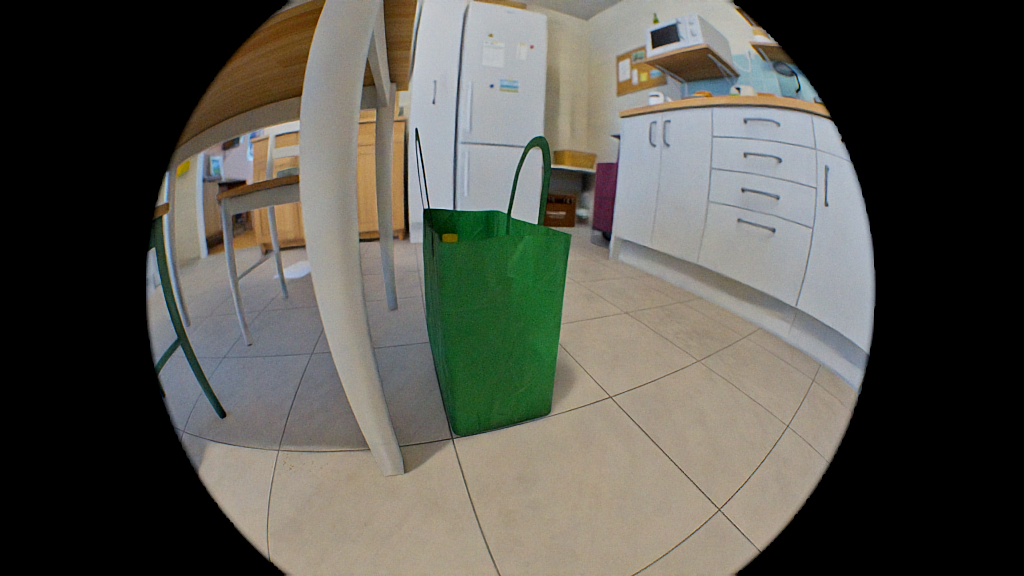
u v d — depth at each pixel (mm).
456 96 1677
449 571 213
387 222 779
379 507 287
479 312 373
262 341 619
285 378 502
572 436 445
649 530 257
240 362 508
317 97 160
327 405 458
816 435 290
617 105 2035
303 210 194
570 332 802
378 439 308
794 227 607
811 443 280
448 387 409
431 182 1724
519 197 1899
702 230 1017
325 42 138
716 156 871
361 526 249
